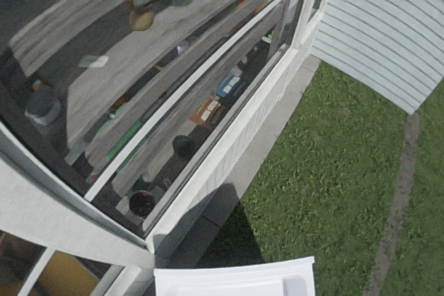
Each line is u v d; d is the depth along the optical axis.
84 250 0.515
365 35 2.112
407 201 1.883
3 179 0.235
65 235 0.421
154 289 1.462
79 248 0.490
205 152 1.317
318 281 1.544
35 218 0.321
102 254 0.618
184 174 1.249
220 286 1.005
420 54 1.835
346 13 2.064
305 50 2.404
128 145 0.585
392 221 1.788
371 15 1.913
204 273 0.818
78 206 0.483
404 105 2.368
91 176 0.831
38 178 0.339
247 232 1.683
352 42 2.262
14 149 0.270
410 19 1.667
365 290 1.496
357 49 2.281
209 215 1.765
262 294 0.997
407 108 2.364
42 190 0.323
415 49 1.840
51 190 0.382
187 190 1.209
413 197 1.874
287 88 2.404
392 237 1.715
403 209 1.844
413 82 2.100
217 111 1.823
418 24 1.643
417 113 2.440
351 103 2.377
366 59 2.302
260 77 1.604
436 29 1.536
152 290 1.456
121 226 0.737
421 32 1.673
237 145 1.690
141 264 1.023
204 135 1.830
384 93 2.445
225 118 1.428
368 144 2.128
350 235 1.725
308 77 2.508
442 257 1.565
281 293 1.001
